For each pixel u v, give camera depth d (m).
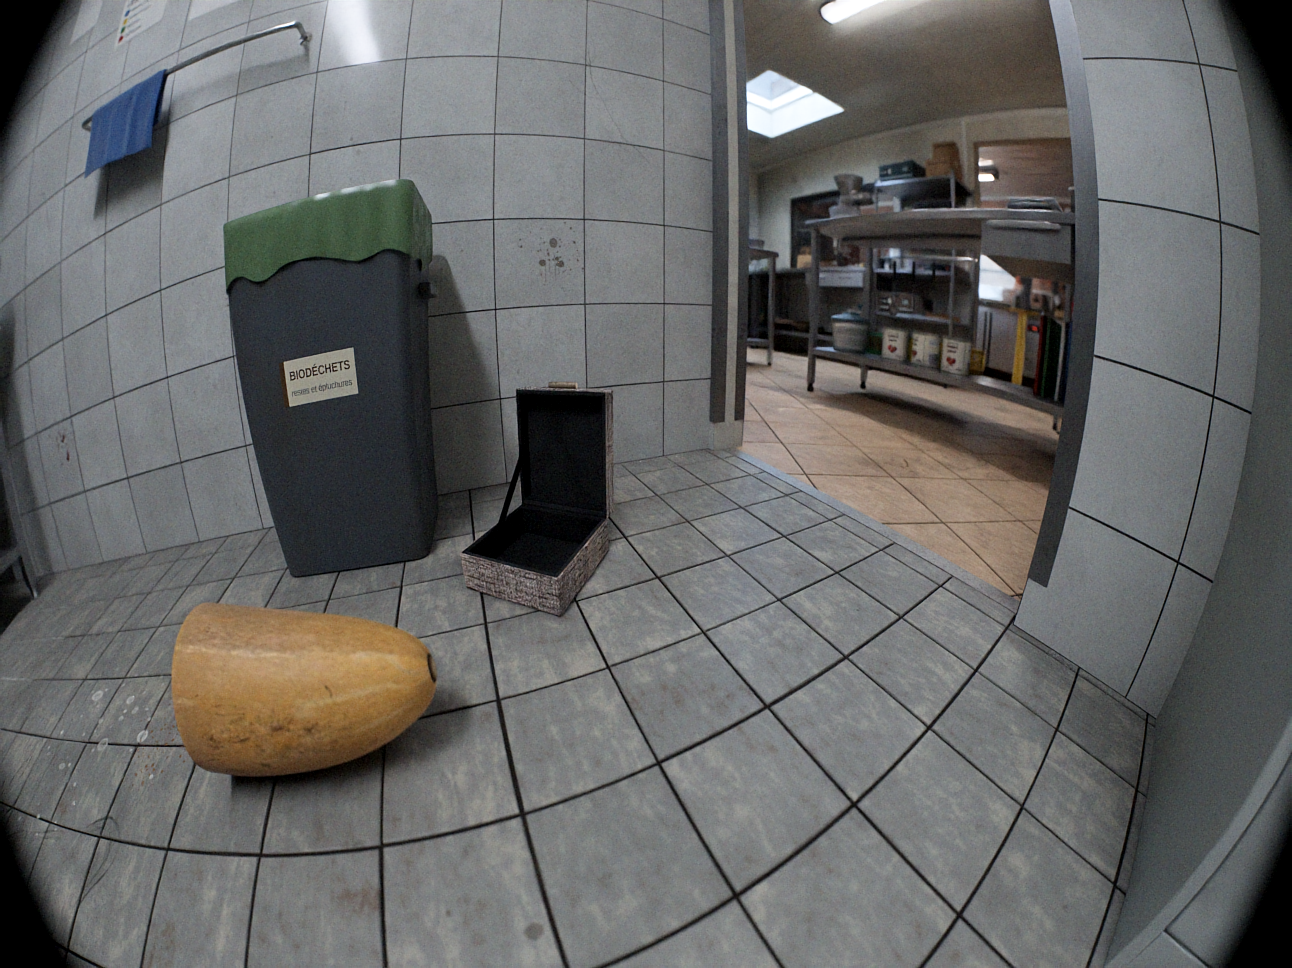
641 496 1.051
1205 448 0.205
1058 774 0.281
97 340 0.423
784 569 0.745
